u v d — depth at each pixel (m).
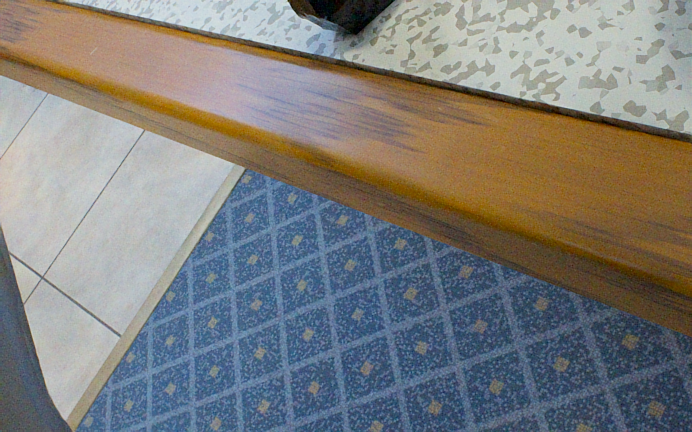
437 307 1.034
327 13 0.191
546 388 0.911
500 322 0.979
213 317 1.222
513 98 0.167
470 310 1.008
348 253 1.150
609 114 0.153
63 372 1.331
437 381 0.983
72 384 1.306
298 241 1.210
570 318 0.937
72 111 1.716
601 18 0.165
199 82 0.224
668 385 0.848
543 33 0.171
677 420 0.827
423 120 0.175
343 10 0.192
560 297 0.956
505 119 0.164
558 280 0.166
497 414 0.925
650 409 0.845
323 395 1.056
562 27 0.169
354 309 1.098
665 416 0.834
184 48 0.236
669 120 0.146
